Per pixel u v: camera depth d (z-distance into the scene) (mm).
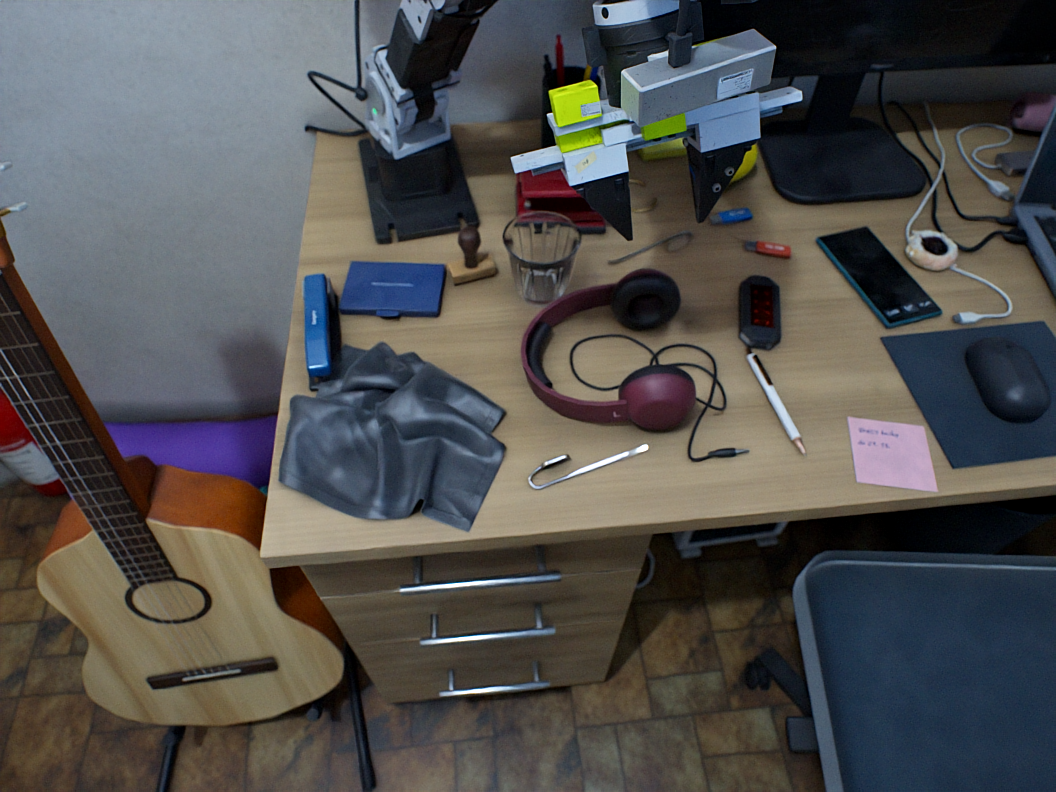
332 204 909
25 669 1274
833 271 845
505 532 640
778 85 1044
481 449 683
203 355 1383
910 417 720
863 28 803
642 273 735
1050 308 814
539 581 729
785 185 919
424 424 681
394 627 905
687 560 1416
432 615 877
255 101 981
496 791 1170
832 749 769
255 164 1060
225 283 1241
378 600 828
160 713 1069
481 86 999
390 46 706
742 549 1431
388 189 882
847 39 811
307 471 670
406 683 1112
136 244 1154
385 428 687
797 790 1174
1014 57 855
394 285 804
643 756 1204
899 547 1436
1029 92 991
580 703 1254
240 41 914
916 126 1019
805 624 863
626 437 702
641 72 405
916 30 813
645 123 414
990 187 939
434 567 769
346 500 656
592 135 482
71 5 855
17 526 1442
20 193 1055
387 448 672
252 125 1009
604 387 738
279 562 634
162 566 856
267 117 1002
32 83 926
